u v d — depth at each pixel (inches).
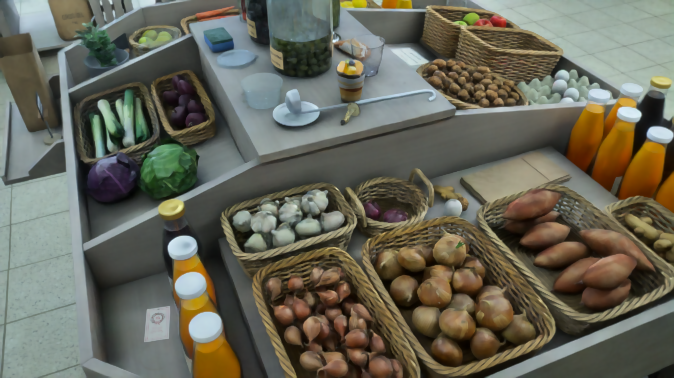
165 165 54.22
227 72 60.60
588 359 40.98
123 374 38.42
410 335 40.26
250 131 51.57
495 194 56.12
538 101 67.47
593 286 42.97
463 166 60.27
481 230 50.12
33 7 181.34
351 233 48.77
